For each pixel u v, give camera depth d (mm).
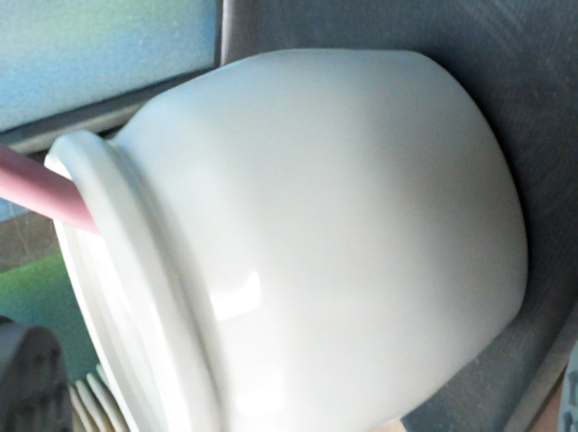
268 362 322
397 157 333
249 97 342
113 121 589
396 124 340
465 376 449
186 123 338
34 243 582
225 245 317
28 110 582
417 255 329
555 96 324
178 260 317
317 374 327
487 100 360
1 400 80
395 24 402
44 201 312
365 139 332
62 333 1078
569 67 313
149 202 324
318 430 344
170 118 343
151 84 609
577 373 93
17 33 1267
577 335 330
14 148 569
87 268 421
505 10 333
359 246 322
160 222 321
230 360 323
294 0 482
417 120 345
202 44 638
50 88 608
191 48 635
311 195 322
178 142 334
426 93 355
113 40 634
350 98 341
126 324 422
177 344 309
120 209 315
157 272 309
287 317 318
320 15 461
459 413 468
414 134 341
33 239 578
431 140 343
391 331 330
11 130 584
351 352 328
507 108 350
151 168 334
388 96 347
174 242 319
